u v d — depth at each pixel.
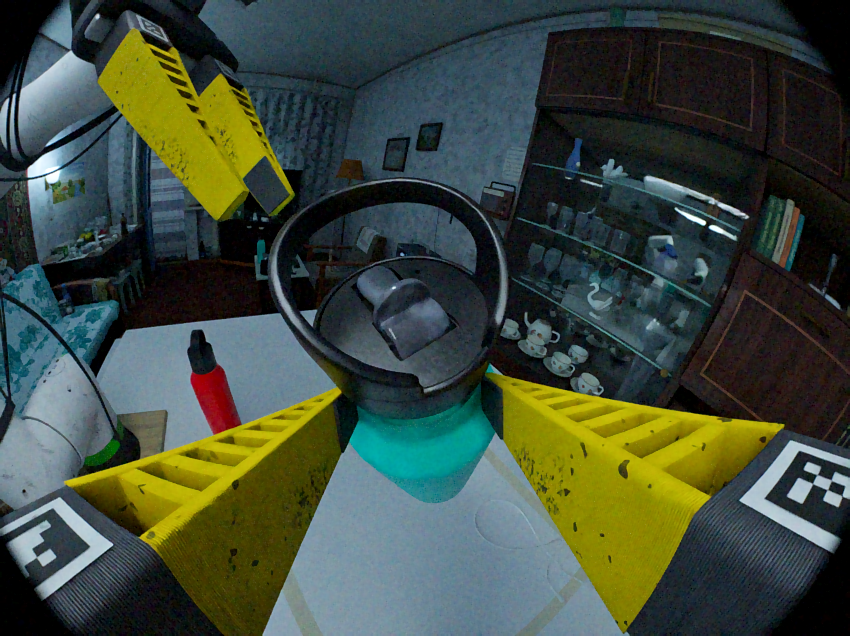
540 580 0.318
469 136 1.600
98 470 0.207
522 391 0.065
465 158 1.666
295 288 2.930
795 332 0.233
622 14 0.446
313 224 0.066
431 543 0.385
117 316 1.195
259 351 0.750
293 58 1.937
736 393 0.378
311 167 3.239
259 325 0.865
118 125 1.406
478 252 0.073
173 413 0.455
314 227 0.066
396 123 2.298
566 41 0.576
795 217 0.226
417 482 0.096
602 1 0.567
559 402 0.052
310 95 2.767
